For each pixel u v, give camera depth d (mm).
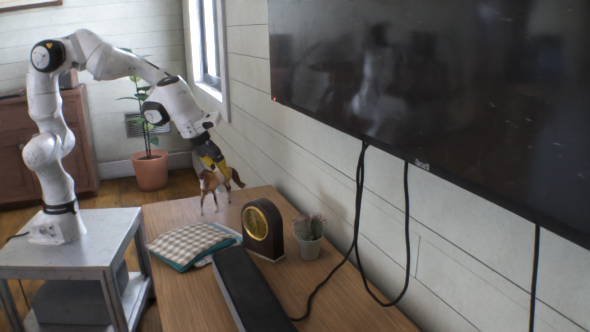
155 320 1674
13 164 2634
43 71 1182
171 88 1170
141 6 3107
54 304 1369
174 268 1011
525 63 375
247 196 1442
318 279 957
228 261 918
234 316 793
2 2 2679
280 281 954
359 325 796
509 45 389
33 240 1389
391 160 843
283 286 934
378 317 816
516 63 385
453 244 696
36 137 1282
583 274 453
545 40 348
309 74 853
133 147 3380
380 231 917
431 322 773
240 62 1801
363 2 628
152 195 3003
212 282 953
